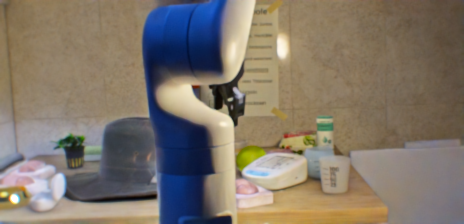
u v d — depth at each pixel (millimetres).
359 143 1681
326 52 1652
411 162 1516
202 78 678
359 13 1639
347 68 1657
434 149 1519
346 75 1659
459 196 1508
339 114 1672
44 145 1688
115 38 1652
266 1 1637
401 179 1512
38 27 1650
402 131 1676
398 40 1647
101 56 1658
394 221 1503
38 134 1685
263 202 1086
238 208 1069
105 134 1248
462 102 1665
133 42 1653
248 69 1657
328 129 1356
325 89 1664
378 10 1638
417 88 1662
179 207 687
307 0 1636
